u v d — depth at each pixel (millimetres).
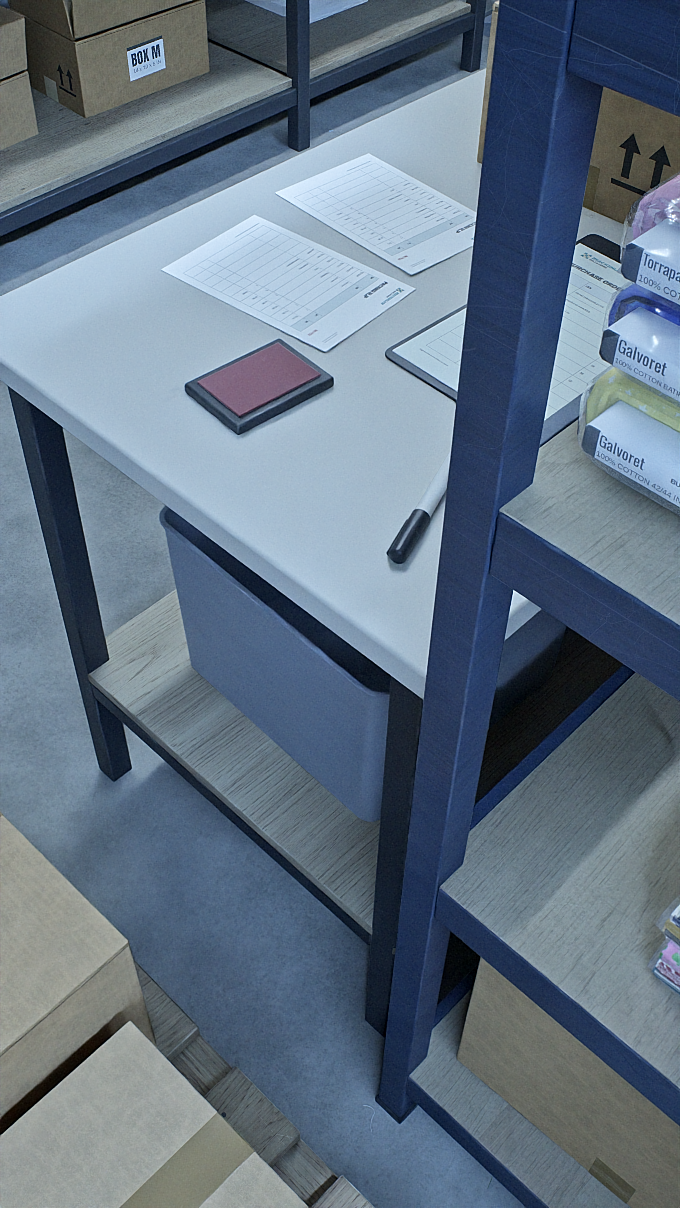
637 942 928
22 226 2664
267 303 1151
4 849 1104
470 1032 1213
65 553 1337
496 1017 1146
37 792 1666
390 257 1208
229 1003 1466
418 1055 1250
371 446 1014
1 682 1795
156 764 1701
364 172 1327
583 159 512
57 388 1060
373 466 997
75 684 1795
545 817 1003
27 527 2019
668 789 1024
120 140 2569
